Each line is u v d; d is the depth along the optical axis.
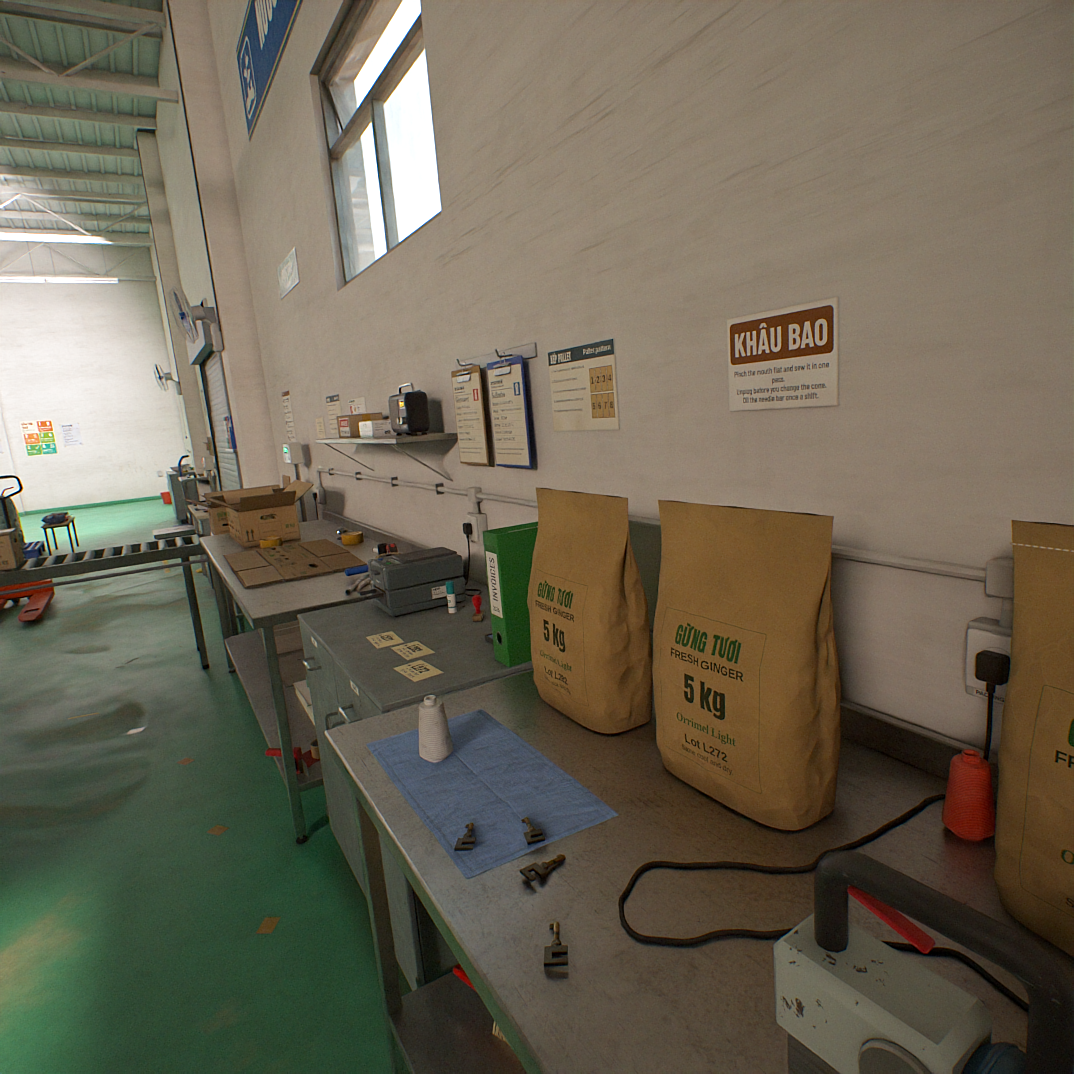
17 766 3.239
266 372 5.640
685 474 1.479
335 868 2.299
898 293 1.015
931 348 0.987
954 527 1.000
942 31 0.908
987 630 0.948
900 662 1.111
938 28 0.911
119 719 3.689
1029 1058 0.451
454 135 2.137
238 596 2.562
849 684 1.203
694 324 1.383
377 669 1.687
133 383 16.561
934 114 0.933
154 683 4.189
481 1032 1.394
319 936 1.999
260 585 2.703
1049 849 0.698
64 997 1.855
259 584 2.700
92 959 1.984
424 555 2.200
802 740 0.906
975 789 0.874
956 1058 0.480
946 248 0.947
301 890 2.204
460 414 2.348
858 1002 0.525
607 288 1.606
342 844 2.225
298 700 3.171
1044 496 0.893
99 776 3.074
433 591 2.158
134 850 2.495
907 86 0.957
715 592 0.999
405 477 3.068
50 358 15.708
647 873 0.882
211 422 9.813
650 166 1.418
